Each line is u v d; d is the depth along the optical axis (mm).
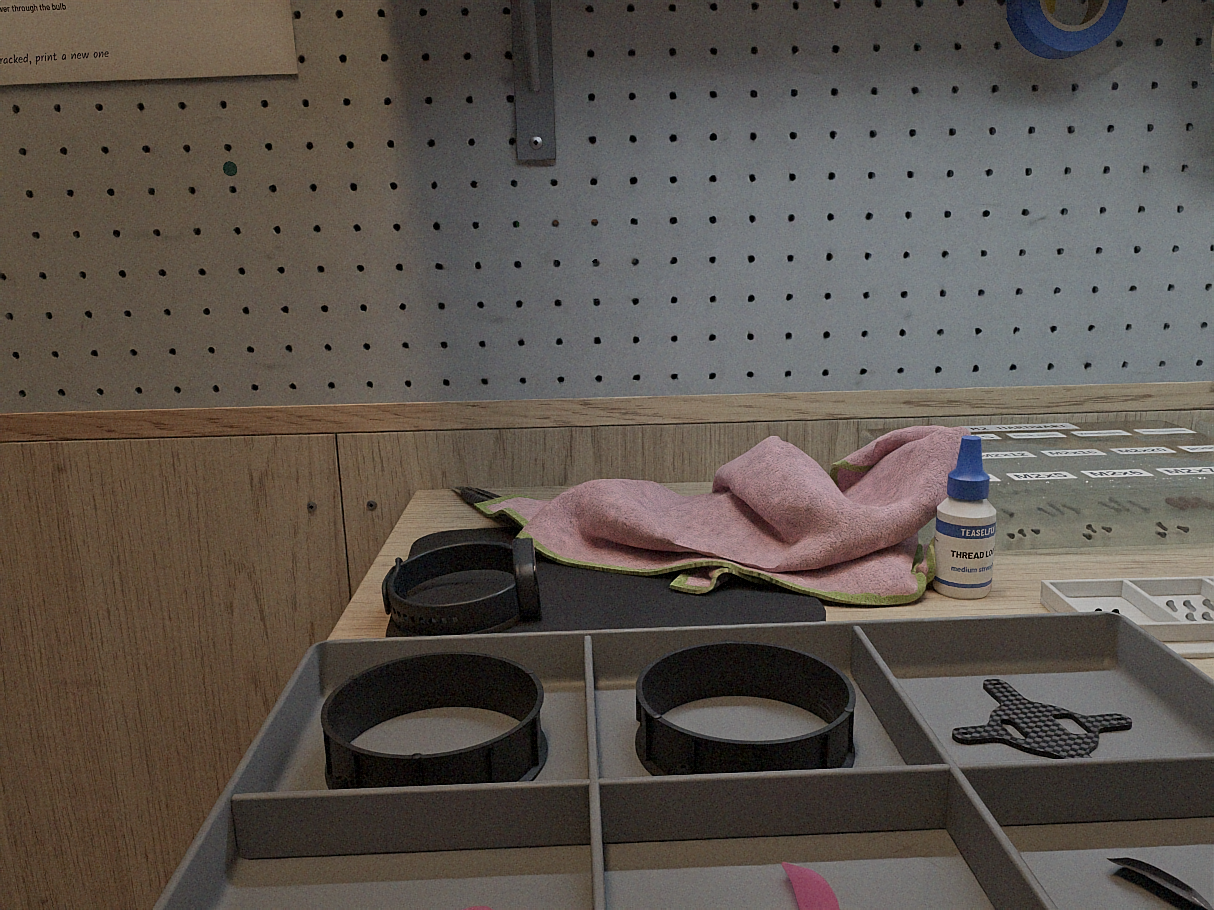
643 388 647
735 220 623
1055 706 346
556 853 276
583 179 614
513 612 421
